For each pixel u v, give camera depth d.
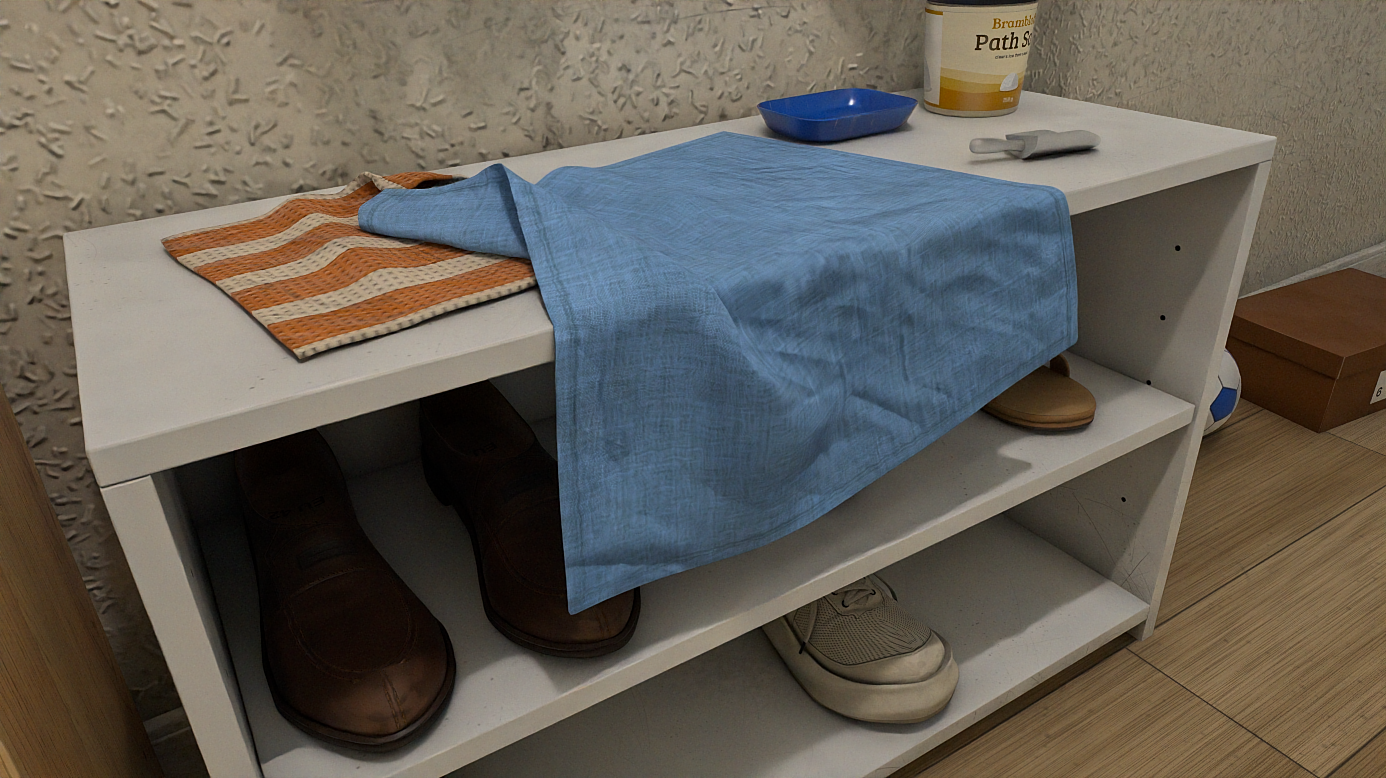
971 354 0.615
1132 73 1.134
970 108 0.810
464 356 0.431
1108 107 0.836
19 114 0.582
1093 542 0.971
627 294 0.470
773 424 0.511
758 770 0.771
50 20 0.573
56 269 0.623
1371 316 1.343
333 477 0.696
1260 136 0.731
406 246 0.545
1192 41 1.173
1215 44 1.200
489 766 0.782
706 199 0.593
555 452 0.790
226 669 0.495
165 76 0.615
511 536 0.612
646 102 0.806
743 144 0.751
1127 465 0.909
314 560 0.571
